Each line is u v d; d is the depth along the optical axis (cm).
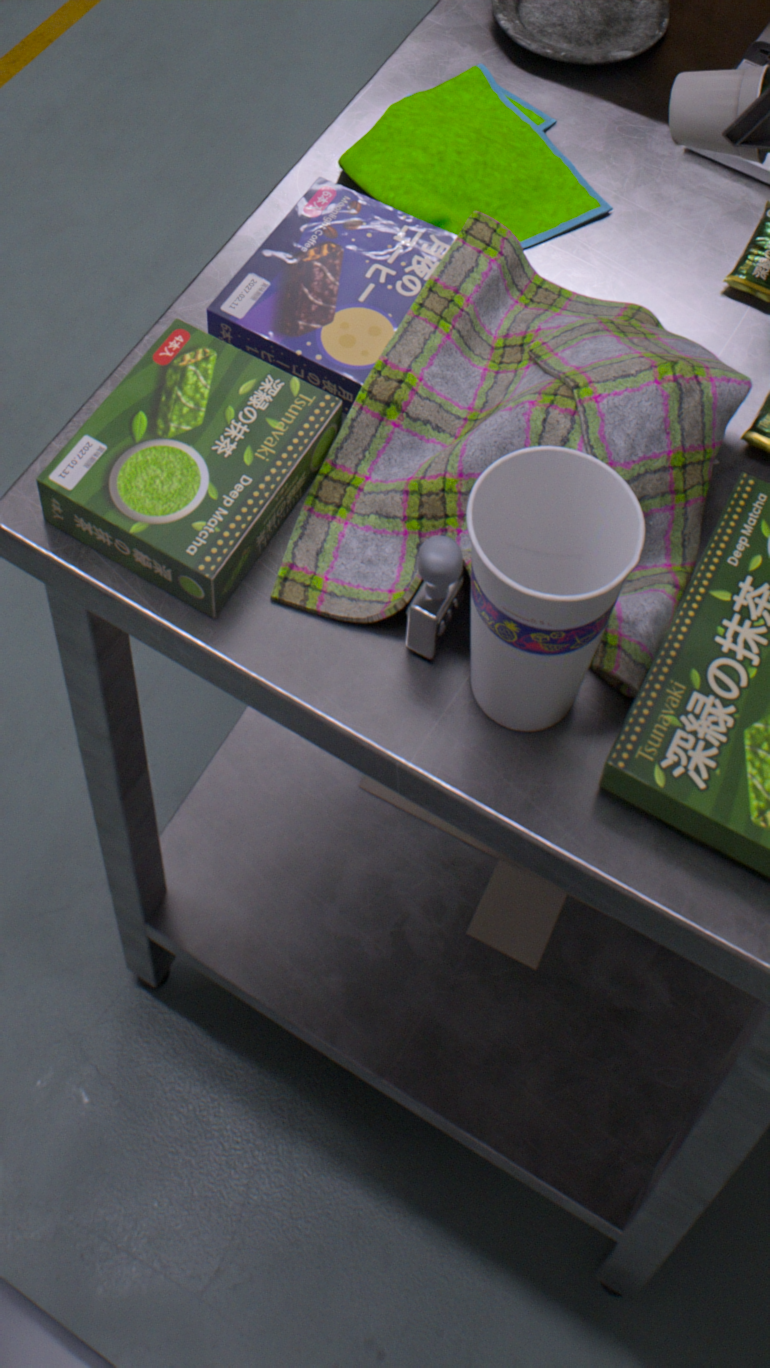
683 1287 129.6
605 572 82.0
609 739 84.8
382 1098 141.9
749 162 118.7
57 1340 93.0
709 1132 96.0
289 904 137.6
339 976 132.8
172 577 90.4
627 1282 123.8
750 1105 90.4
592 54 128.7
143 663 176.9
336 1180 136.5
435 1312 128.4
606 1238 132.7
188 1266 131.1
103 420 96.3
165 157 242.4
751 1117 91.3
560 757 84.0
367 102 126.2
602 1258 127.7
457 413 99.1
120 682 110.1
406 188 115.6
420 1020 130.0
